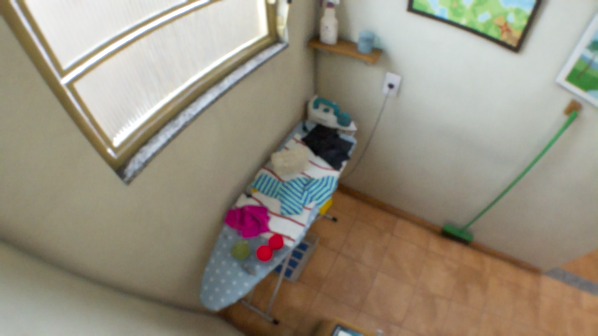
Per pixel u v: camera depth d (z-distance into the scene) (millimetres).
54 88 296
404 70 1016
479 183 1202
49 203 312
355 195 1950
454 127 1070
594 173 679
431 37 835
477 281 1426
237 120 843
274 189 1003
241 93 800
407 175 1493
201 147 723
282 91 1053
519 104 782
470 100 925
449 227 1544
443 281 1468
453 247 1630
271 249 810
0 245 207
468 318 1259
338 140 1159
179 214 730
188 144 665
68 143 328
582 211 828
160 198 628
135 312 491
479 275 1454
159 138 576
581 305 1074
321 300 1451
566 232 978
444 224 1585
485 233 1444
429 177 1399
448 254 1598
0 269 175
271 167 1051
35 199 281
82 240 403
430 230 1741
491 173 1107
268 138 1111
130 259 568
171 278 783
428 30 820
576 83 542
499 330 1149
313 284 1524
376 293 1463
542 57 595
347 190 1956
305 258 1643
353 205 1915
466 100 937
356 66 1136
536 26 541
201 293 731
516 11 546
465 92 914
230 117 800
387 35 935
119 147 507
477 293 1367
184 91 645
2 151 208
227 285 756
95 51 355
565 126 646
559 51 535
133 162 524
